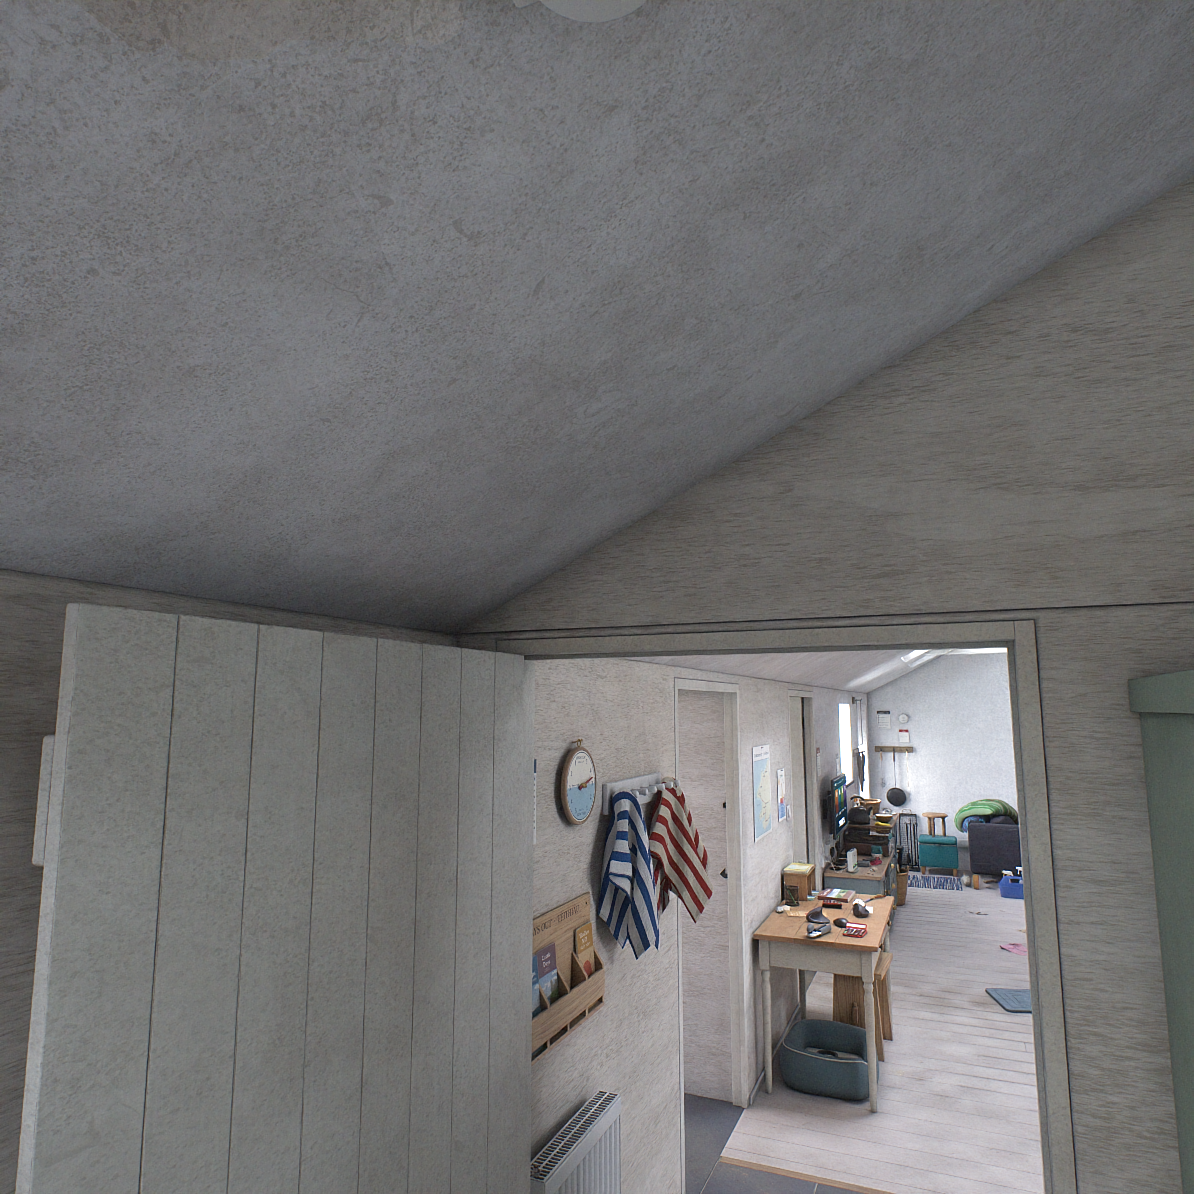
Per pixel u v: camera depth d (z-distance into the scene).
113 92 0.552
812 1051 4.273
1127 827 1.271
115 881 0.862
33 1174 0.772
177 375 0.798
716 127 0.810
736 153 0.854
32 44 0.509
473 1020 1.462
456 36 0.618
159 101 0.570
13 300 0.655
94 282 0.672
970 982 5.532
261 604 1.292
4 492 0.839
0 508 0.857
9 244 0.614
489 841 1.544
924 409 1.468
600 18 0.587
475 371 0.994
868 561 1.473
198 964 0.949
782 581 1.530
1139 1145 1.216
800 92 0.817
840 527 1.500
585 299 0.962
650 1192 2.651
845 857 6.679
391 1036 1.255
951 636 1.404
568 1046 2.176
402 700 1.326
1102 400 1.358
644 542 1.649
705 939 4.011
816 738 6.257
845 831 7.326
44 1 0.492
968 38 0.849
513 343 0.977
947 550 1.424
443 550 1.399
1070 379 1.381
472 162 0.725
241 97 0.591
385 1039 1.241
